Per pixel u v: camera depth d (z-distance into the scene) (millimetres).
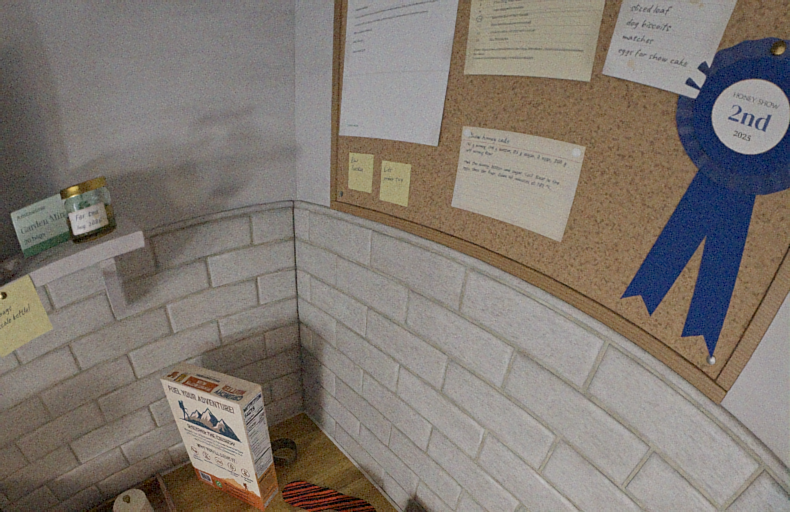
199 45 305
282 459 912
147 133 385
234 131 460
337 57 323
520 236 328
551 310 355
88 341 579
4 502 648
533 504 512
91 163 370
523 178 282
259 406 667
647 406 310
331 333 755
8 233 361
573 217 270
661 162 172
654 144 166
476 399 516
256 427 686
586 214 257
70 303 513
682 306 230
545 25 149
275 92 432
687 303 225
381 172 417
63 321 522
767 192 117
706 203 162
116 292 465
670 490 322
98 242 330
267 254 678
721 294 194
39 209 313
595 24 123
